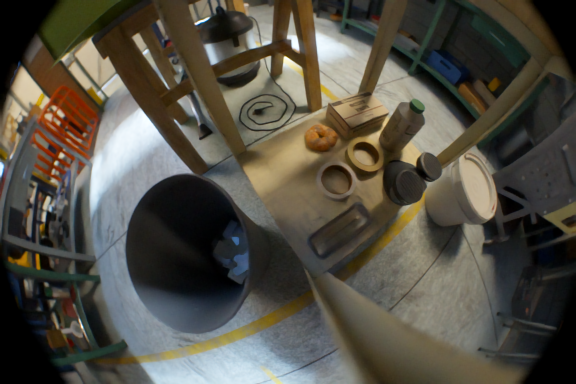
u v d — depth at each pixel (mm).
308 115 836
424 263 568
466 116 916
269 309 532
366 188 431
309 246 364
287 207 416
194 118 858
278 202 421
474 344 314
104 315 400
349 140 484
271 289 561
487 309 395
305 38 525
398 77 1012
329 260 370
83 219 622
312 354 455
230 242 557
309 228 398
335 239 385
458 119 888
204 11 1663
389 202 416
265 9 1795
